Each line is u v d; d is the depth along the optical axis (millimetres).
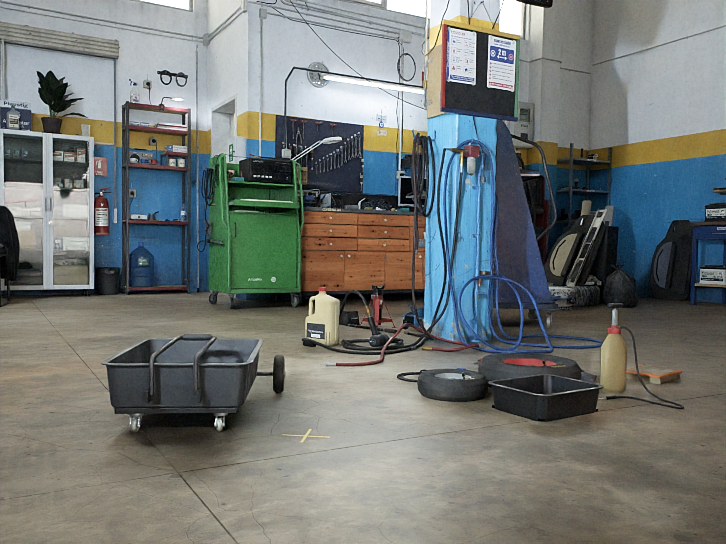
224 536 1277
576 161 8529
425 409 2297
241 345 2459
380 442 1903
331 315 3713
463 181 3945
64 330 4253
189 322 4778
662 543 1282
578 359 3412
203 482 1563
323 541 1260
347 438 1935
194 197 7904
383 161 7498
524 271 4745
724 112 7389
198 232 7821
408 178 7237
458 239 3945
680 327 4950
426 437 1958
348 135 7256
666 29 8007
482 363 2730
